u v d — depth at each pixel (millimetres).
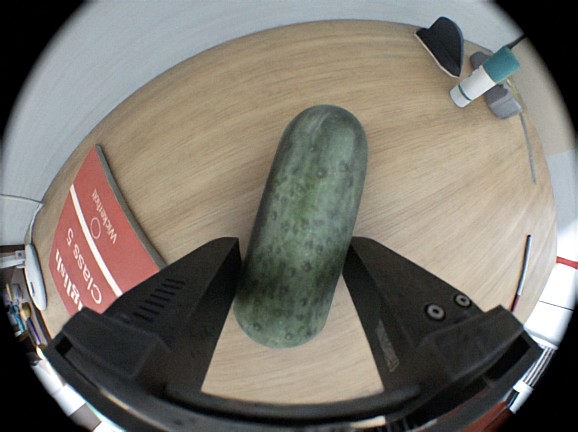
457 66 120
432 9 98
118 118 129
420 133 129
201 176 127
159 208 126
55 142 94
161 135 128
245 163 127
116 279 112
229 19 108
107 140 128
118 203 115
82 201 114
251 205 126
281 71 130
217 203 126
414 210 126
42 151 82
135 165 127
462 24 106
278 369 122
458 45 94
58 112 71
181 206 126
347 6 116
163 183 126
